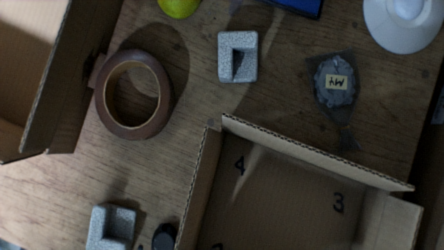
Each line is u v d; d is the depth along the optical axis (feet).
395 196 2.602
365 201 2.545
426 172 2.585
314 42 2.634
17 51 2.679
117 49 2.673
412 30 2.543
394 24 2.545
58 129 2.344
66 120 2.408
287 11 2.633
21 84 2.675
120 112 2.666
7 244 5.534
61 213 2.667
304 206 2.604
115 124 2.498
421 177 2.631
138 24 2.671
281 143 2.007
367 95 2.618
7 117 2.673
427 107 2.605
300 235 2.602
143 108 2.661
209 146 2.050
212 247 2.612
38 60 2.674
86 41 2.335
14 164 2.682
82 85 2.470
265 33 2.644
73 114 2.478
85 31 2.274
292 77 2.635
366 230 2.394
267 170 2.615
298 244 2.601
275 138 1.945
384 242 2.123
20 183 2.679
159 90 2.493
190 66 2.656
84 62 2.396
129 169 2.658
